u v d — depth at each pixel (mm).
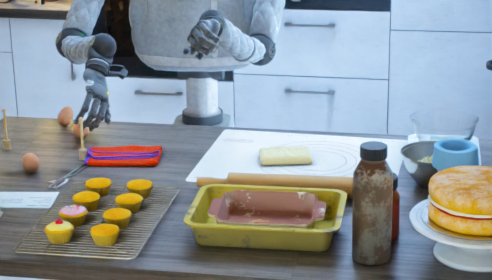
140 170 2943
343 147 3078
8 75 4788
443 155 2601
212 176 2893
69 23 3480
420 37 4415
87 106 3101
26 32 4711
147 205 2726
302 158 2954
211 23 3095
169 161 3001
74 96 4763
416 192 2778
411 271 2378
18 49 4742
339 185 2719
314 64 4527
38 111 4815
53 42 4703
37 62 4745
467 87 4444
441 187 2362
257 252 2473
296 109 4601
